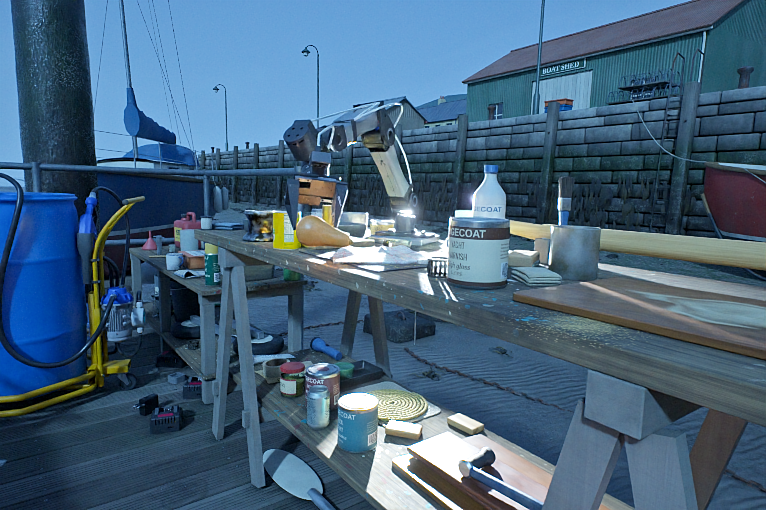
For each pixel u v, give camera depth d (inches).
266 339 99.52
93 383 88.83
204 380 87.51
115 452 72.36
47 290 81.08
